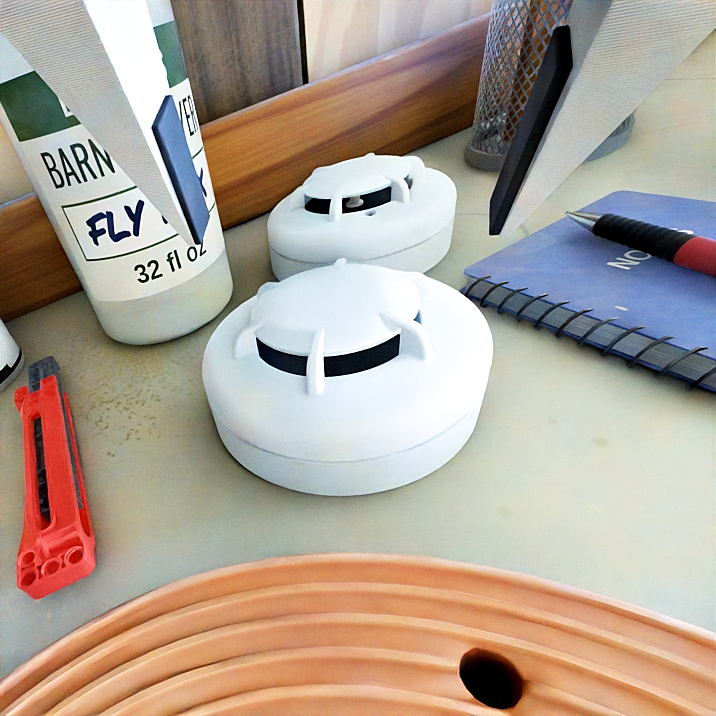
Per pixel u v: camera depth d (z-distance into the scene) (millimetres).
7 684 99
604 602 80
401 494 132
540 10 245
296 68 294
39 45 73
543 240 188
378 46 305
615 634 76
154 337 226
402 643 85
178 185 98
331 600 94
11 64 150
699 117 258
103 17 70
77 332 271
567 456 126
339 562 99
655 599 97
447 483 130
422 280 138
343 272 147
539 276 171
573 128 67
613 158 250
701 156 226
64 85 79
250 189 316
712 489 110
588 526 111
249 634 94
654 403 131
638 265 160
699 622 92
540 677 76
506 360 160
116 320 225
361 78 297
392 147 336
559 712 72
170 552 139
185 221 108
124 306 215
